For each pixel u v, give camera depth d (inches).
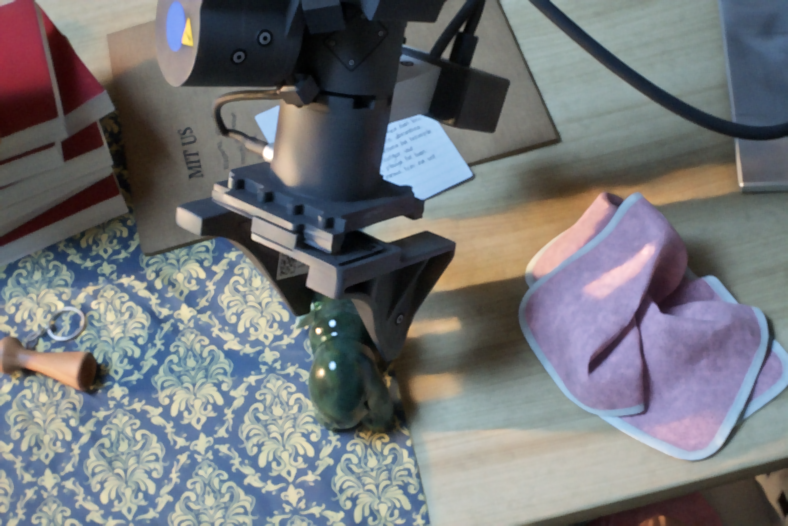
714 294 31.45
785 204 33.12
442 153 35.26
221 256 34.52
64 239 35.58
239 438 31.42
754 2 36.63
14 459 31.93
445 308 32.76
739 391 30.05
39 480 31.51
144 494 30.93
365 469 30.52
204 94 37.64
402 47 30.01
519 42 37.44
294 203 26.88
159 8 26.05
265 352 32.68
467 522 29.49
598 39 37.11
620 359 29.95
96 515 30.78
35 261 35.29
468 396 31.29
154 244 34.83
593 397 29.96
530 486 29.77
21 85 32.74
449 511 29.70
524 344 31.88
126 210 35.71
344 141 26.91
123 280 34.52
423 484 30.17
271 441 31.26
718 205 33.38
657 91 23.39
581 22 37.57
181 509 30.58
